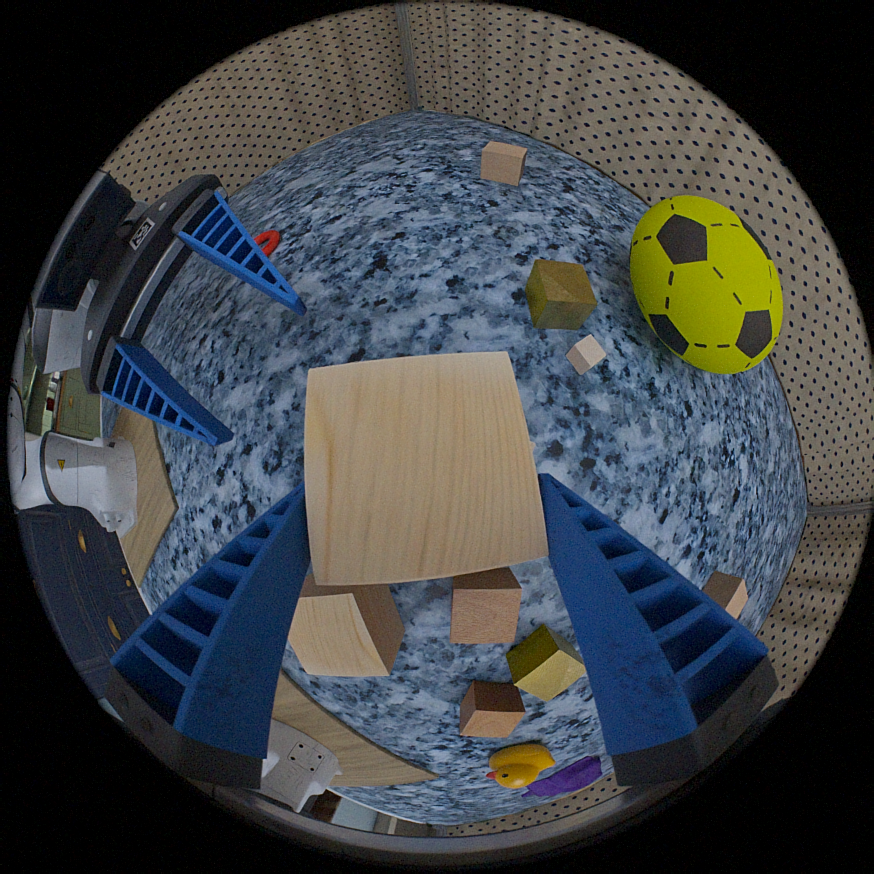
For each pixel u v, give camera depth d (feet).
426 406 0.302
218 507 0.796
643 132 0.465
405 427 0.293
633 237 0.585
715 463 0.738
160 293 0.272
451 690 0.671
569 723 0.599
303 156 1.194
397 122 1.230
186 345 0.922
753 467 0.714
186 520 0.792
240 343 0.890
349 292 0.891
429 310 0.863
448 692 0.670
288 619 0.187
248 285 0.941
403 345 0.847
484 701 0.560
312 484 0.266
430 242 0.913
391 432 0.290
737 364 0.450
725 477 0.725
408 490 0.274
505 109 0.967
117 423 0.871
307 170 1.119
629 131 0.540
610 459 0.769
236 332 0.901
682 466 0.749
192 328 0.936
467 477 0.283
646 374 0.803
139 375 0.235
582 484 0.763
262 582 0.165
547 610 0.709
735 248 0.250
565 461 0.775
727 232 0.248
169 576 0.752
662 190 0.782
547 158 1.040
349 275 0.904
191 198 0.178
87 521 1.206
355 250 0.925
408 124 1.203
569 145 0.989
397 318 0.863
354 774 0.520
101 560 1.200
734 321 0.361
